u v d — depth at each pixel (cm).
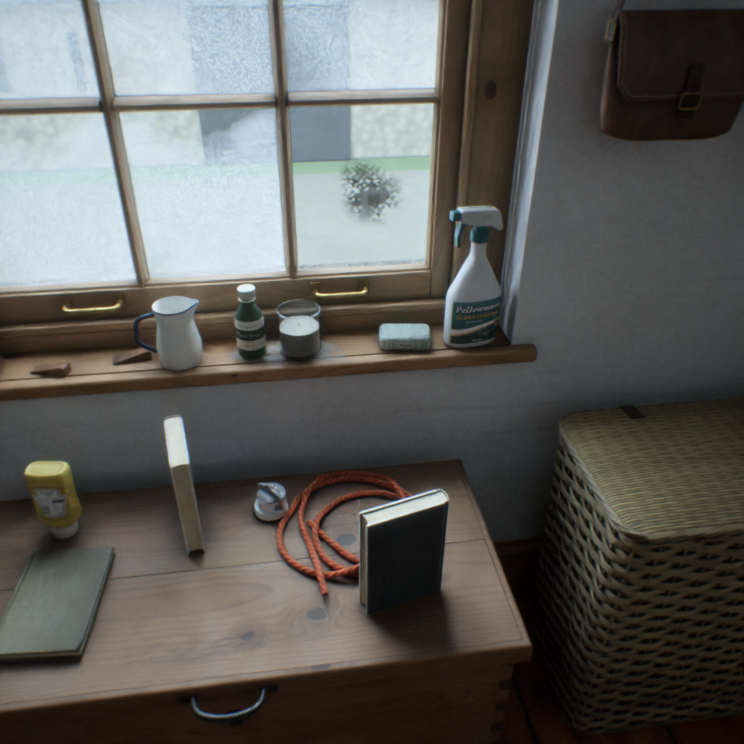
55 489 114.0
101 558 114.3
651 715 141.3
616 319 133.9
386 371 129.4
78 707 95.7
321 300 134.9
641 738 141.8
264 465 141.5
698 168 119.0
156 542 119.8
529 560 166.2
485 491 154.5
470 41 111.1
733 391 148.5
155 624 105.9
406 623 106.2
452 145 121.8
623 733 142.7
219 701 102.2
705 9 98.0
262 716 105.9
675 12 97.4
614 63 100.3
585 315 132.4
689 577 115.2
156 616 107.1
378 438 141.8
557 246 123.4
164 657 101.2
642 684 133.3
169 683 97.8
